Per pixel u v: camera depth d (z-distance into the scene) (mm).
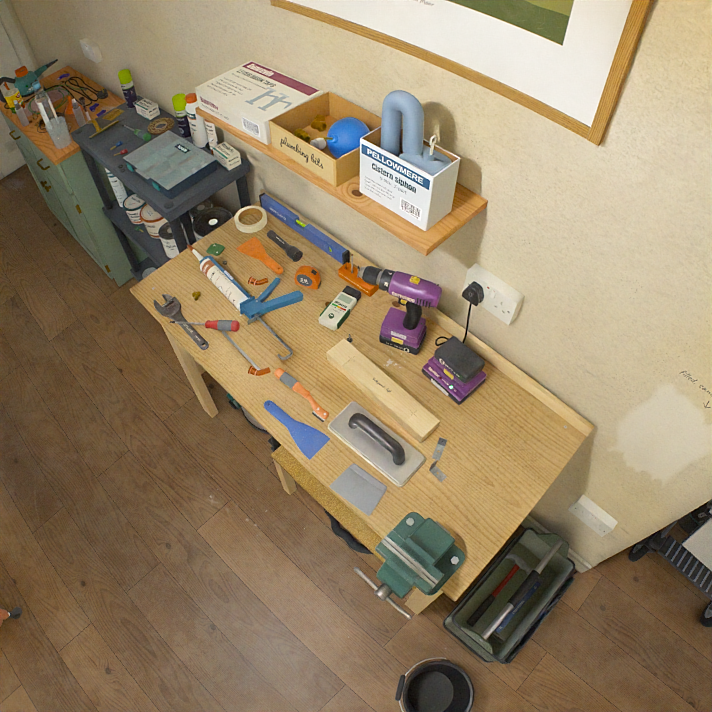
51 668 1652
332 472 1272
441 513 1217
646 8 608
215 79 1297
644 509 1376
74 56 2338
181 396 2306
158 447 2172
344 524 1656
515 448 1304
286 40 1223
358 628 1795
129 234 2119
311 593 1864
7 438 2169
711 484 1115
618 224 915
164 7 1489
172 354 2424
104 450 2157
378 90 1133
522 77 843
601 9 659
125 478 2092
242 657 1727
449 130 1070
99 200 2230
